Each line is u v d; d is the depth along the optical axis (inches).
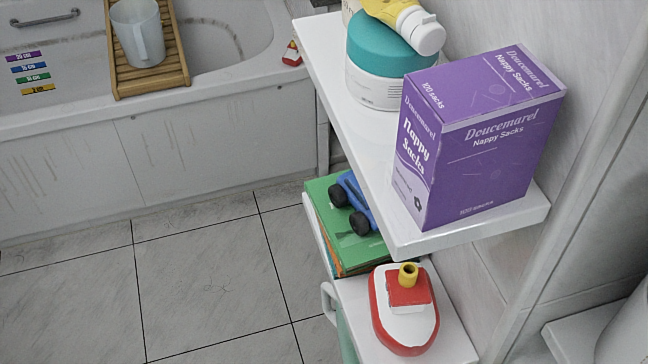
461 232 13.17
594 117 11.42
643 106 11.22
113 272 78.13
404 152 12.55
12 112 90.80
